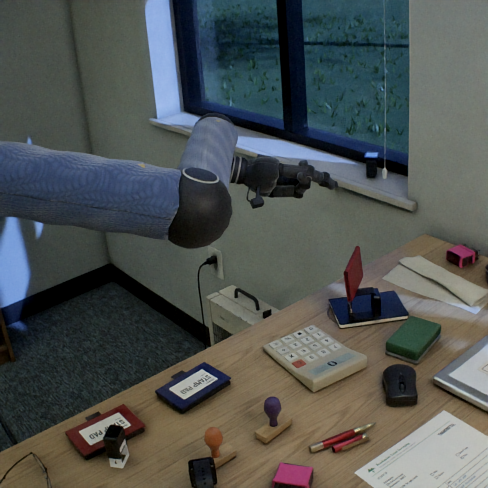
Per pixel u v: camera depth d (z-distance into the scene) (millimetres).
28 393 2724
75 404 2645
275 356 1303
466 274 1537
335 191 1984
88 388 2732
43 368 2874
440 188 1673
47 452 1121
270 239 2319
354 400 1187
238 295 2280
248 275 2504
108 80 2826
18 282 3172
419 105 1632
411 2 1534
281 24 2090
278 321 1431
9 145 933
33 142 2997
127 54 2631
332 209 2021
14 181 915
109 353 2944
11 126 2904
